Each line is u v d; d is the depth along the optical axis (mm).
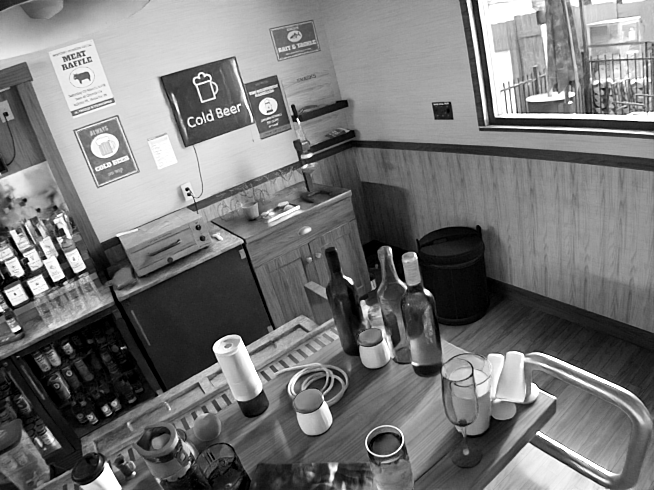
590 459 1640
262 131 3146
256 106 3075
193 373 2568
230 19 2822
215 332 2592
